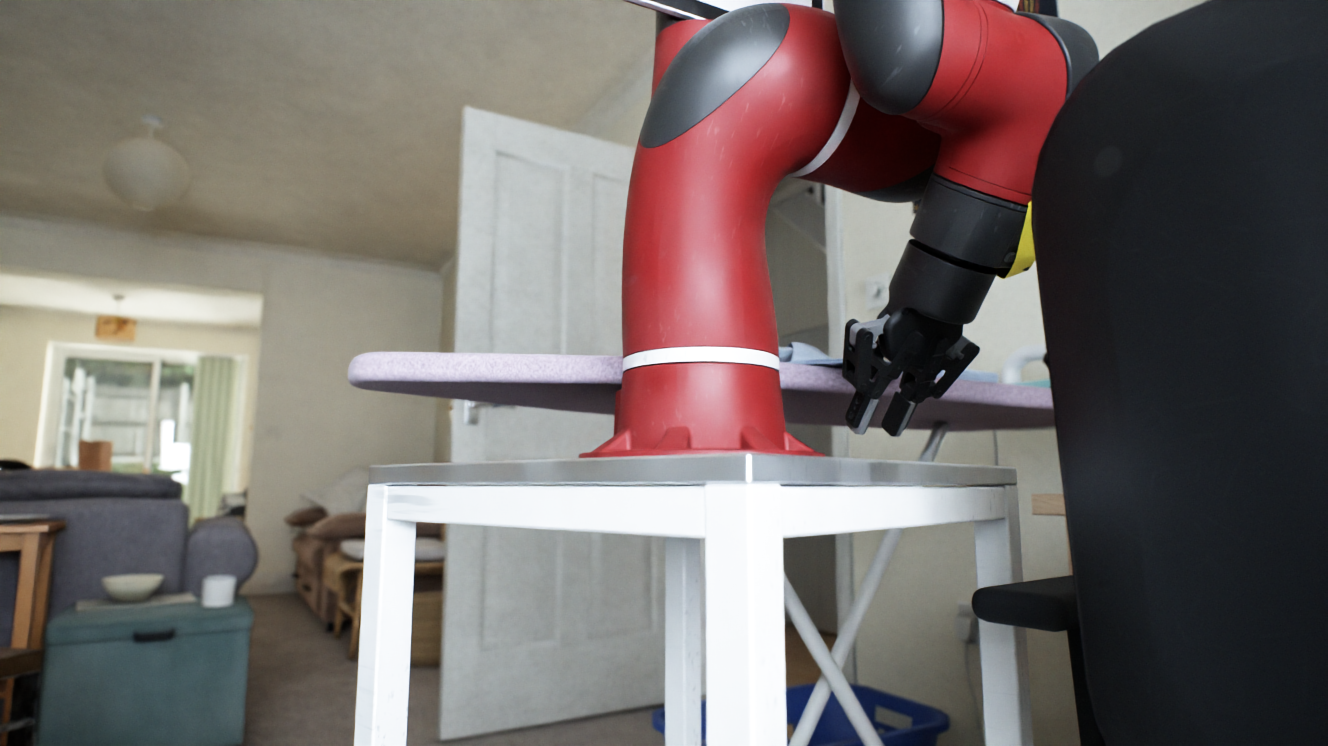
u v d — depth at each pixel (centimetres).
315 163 421.9
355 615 342.5
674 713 88.3
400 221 514.6
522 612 247.1
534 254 263.7
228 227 526.9
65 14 288.4
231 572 265.3
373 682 61.7
